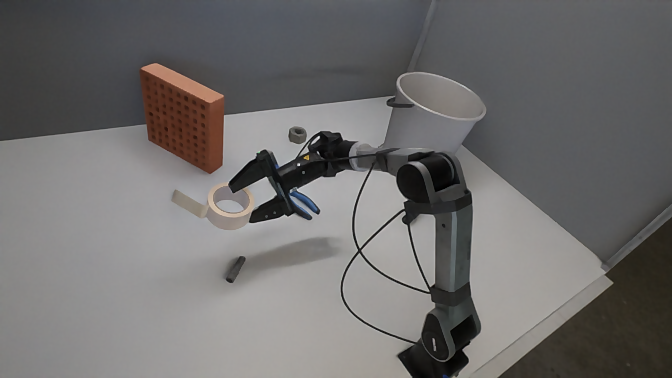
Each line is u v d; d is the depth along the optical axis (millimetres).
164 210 874
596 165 1062
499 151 1302
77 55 887
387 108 1504
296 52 1205
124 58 946
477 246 1027
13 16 780
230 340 689
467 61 1325
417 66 1517
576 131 1085
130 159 971
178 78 904
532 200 1243
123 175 925
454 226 564
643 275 2386
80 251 751
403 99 1075
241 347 684
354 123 1360
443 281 609
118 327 662
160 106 941
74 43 868
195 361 649
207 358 657
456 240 573
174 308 709
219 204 927
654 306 2199
